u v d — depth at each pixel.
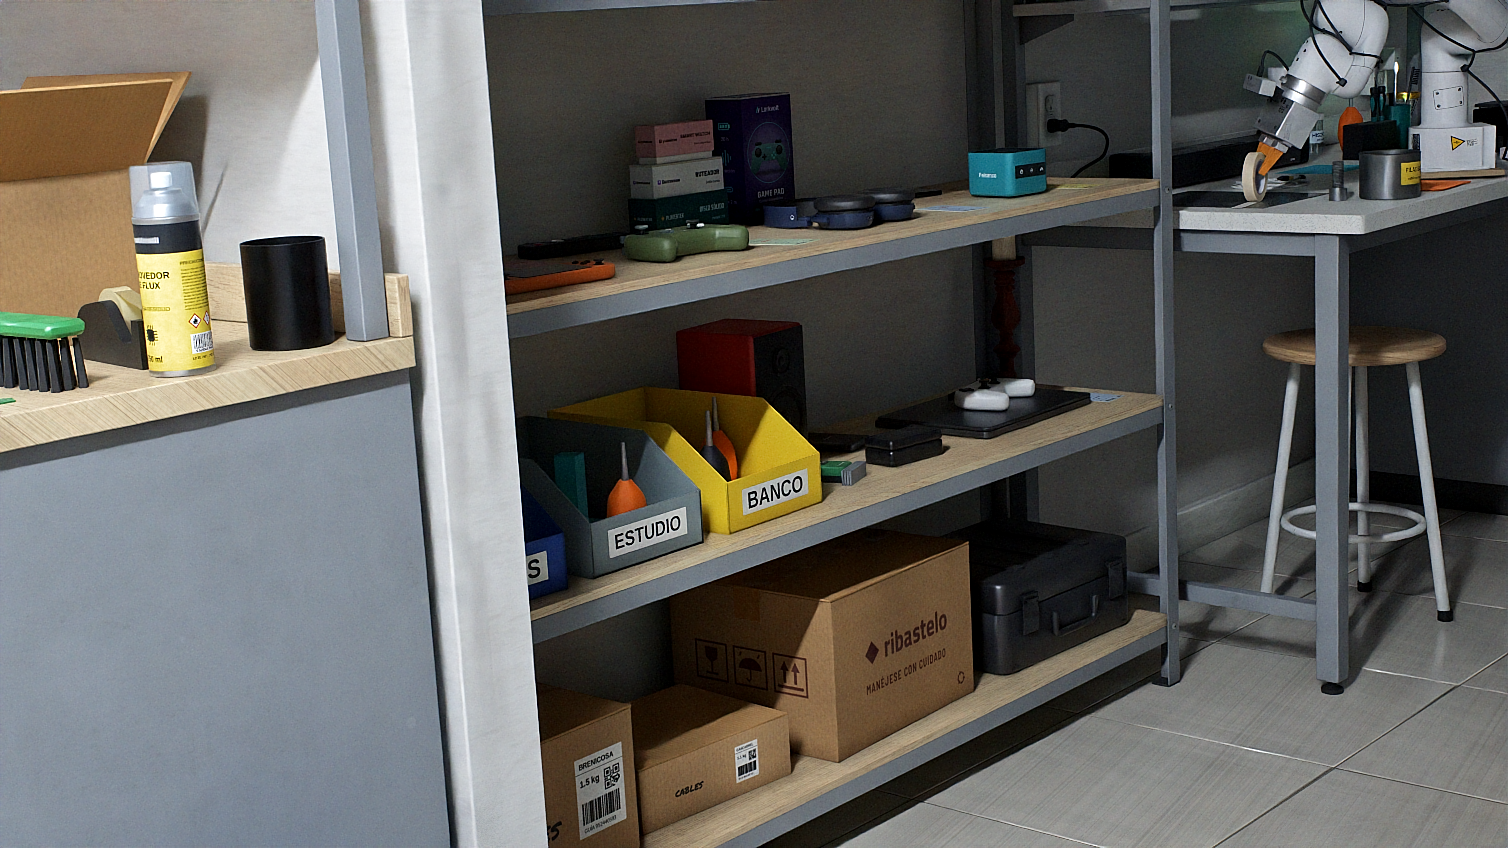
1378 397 4.701
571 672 3.089
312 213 2.145
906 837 3.005
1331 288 3.362
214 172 2.244
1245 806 3.051
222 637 1.916
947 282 3.705
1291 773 3.167
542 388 2.994
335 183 1.999
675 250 2.670
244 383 1.897
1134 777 3.184
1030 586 3.325
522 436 2.887
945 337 3.715
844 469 2.991
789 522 2.794
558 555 2.514
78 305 2.100
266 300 1.977
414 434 2.103
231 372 1.886
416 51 2.010
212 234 2.267
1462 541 4.391
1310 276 4.742
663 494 2.741
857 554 3.156
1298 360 3.735
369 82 2.047
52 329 1.804
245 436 1.915
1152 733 3.366
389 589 2.057
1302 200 3.560
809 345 3.434
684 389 3.084
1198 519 4.433
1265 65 4.497
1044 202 3.171
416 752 2.102
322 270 1.997
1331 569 3.454
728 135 3.079
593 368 3.067
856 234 2.883
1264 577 3.974
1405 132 4.379
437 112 2.036
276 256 1.967
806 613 2.955
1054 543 3.503
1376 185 3.493
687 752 2.793
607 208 3.059
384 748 2.071
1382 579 4.147
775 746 2.912
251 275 1.979
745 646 3.037
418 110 2.018
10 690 1.762
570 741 2.579
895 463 3.083
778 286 3.362
